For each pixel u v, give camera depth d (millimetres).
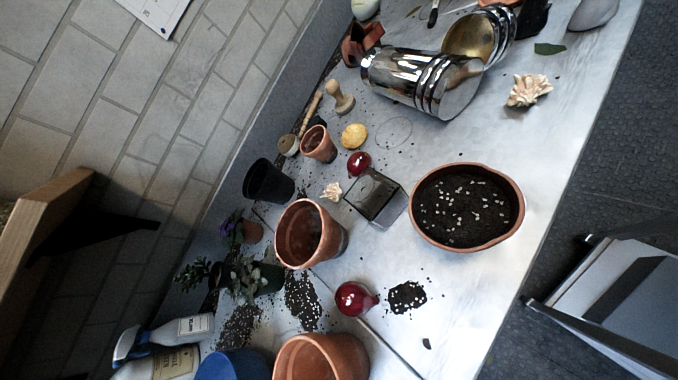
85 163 378
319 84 677
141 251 501
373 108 455
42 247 266
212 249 625
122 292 499
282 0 530
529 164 233
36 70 302
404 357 247
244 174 617
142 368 461
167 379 481
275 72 591
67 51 317
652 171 635
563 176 209
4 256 219
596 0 212
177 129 469
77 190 324
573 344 622
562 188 206
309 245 379
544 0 246
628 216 639
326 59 680
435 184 225
